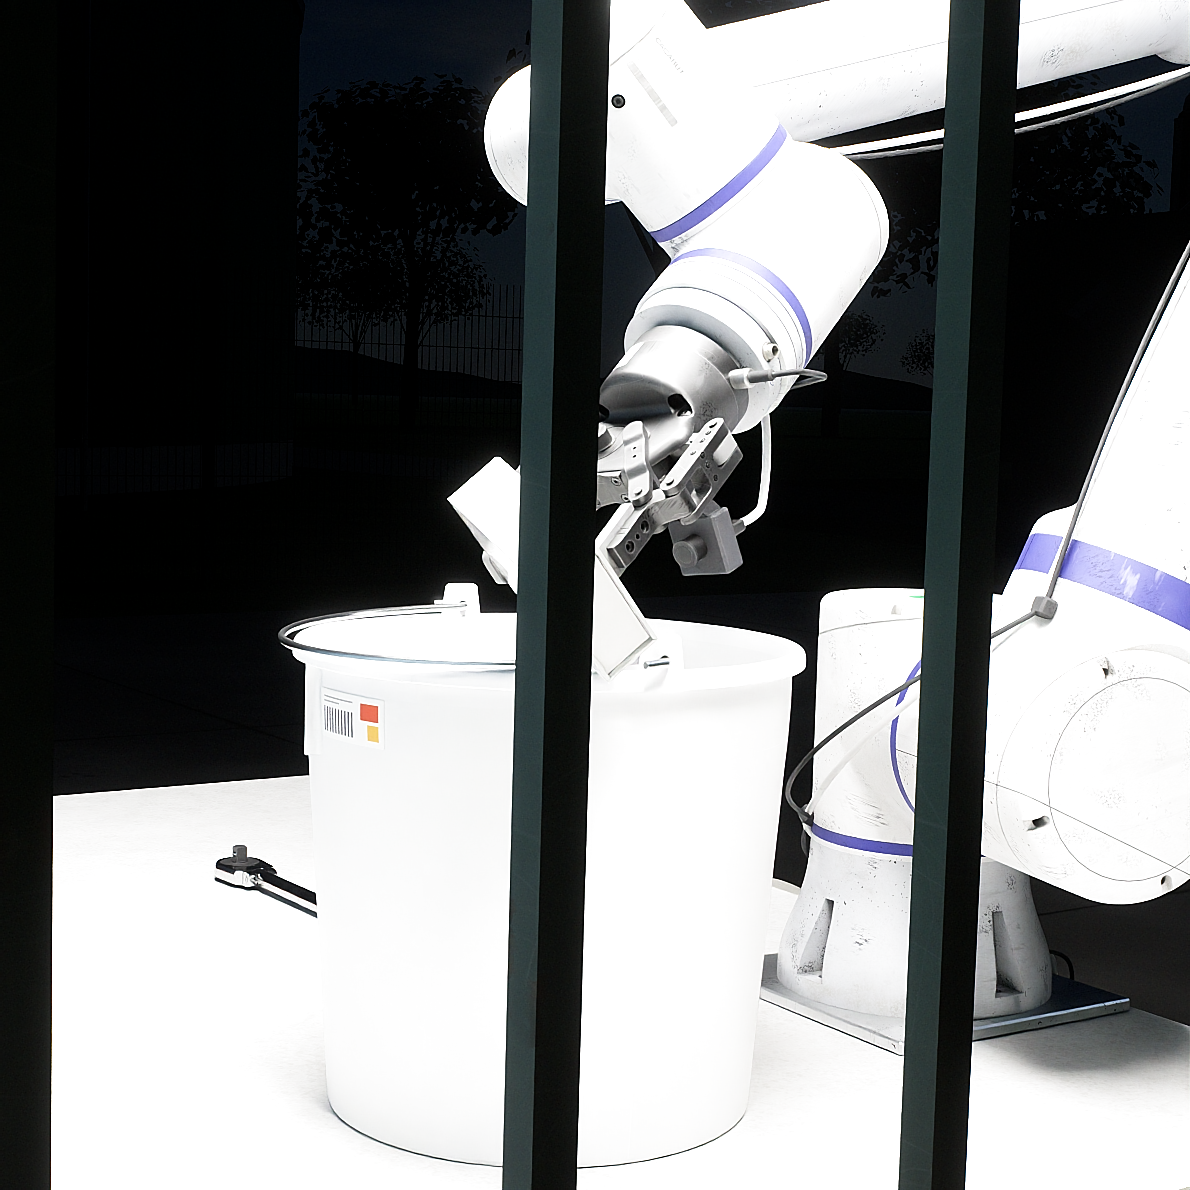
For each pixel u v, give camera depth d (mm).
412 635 1397
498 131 1368
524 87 1328
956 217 214
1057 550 1327
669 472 1144
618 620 1079
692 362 1166
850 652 1489
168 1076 1326
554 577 187
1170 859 1297
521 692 191
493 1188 1154
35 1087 164
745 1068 1266
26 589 160
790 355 1200
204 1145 1207
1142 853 1290
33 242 158
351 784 1198
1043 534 1348
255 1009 1475
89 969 1563
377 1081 1213
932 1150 221
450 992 1176
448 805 1159
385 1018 1202
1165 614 1289
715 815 1189
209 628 10306
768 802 1236
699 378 1163
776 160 1219
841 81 1371
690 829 1179
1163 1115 1307
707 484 1115
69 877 1852
